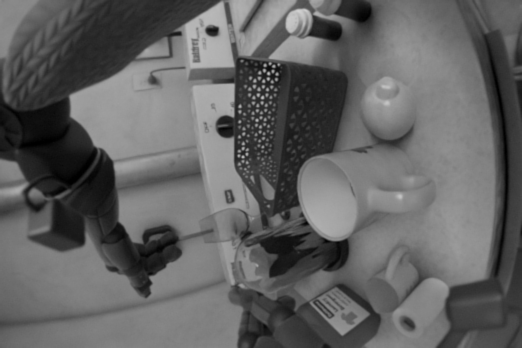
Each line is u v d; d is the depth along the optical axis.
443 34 0.148
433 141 0.191
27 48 0.059
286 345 0.105
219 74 0.670
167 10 0.089
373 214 0.185
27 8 0.482
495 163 0.133
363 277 0.321
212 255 0.828
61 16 0.061
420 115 0.200
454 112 0.162
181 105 0.787
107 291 0.647
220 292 0.767
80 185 0.116
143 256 0.206
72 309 0.576
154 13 0.085
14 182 0.461
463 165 0.162
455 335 0.052
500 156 0.159
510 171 0.188
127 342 0.487
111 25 0.077
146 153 0.733
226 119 0.614
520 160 0.172
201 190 0.817
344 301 0.324
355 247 0.334
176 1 0.087
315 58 0.340
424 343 0.201
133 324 0.578
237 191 0.636
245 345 0.113
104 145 0.669
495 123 0.145
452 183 0.176
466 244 0.162
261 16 0.466
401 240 0.247
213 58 0.608
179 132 0.784
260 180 0.669
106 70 0.095
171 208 0.768
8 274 0.469
